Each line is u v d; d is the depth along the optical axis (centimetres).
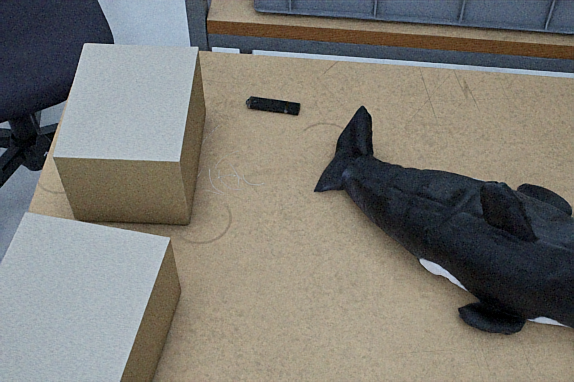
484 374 91.6
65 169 94.8
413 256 100.7
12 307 82.9
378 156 109.8
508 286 91.3
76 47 159.3
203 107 110.2
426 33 123.5
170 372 91.8
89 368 79.1
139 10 239.0
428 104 115.2
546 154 110.0
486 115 114.0
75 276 85.1
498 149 110.5
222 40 128.3
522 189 103.9
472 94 116.3
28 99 153.2
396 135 111.9
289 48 128.2
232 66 119.5
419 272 99.4
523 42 122.6
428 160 109.4
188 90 99.0
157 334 89.2
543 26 122.7
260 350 93.4
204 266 99.9
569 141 111.3
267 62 120.0
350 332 94.7
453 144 111.0
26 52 159.1
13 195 200.3
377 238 102.2
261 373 91.8
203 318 95.8
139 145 94.0
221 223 103.5
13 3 167.6
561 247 90.4
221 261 100.3
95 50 103.0
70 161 93.6
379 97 116.0
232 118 113.7
